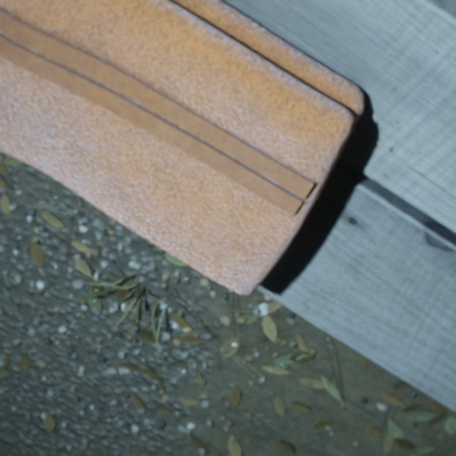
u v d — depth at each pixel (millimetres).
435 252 728
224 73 631
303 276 776
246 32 654
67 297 1543
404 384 1435
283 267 777
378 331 784
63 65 662
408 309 763
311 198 667
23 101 689
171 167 685
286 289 788
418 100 666
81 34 649
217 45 631
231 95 638
